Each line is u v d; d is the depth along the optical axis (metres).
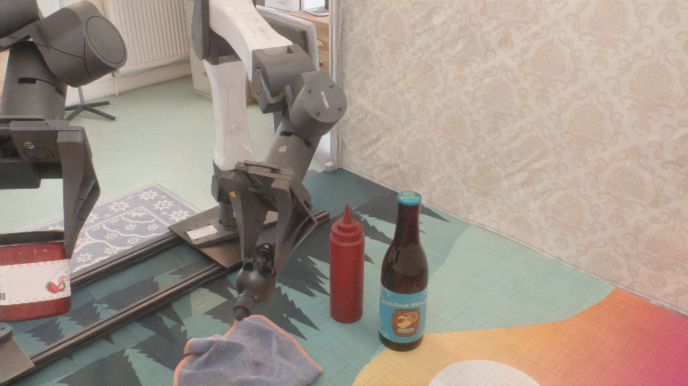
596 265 1.087
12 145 0.568
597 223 1.057
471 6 1.085
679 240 0.973
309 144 0.775
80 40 0.562
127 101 4.219
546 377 0.884
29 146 0.549
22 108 0.564
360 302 0.977
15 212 2.882
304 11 3.271
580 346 0.941
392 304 0.890
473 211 1.246
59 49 0.570
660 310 1.017
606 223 1.046
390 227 1.247
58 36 0.573
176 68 4.646
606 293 1.057
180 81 4.606
